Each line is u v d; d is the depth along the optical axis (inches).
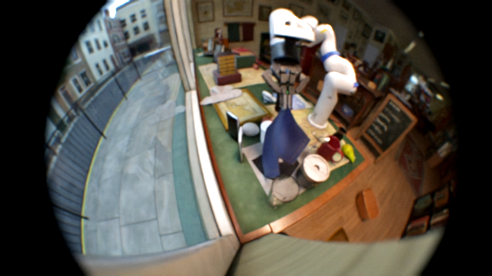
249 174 18.61
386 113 36.76
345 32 115.82
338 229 32.45
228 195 16.65
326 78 17.55
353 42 133.69
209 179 15.45
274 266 3.57
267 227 14.36
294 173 18.80
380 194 38.28
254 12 80.55
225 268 4.28
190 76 25.87
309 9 82.47
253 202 16.22
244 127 21.37
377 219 31.92
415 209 25.98
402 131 31.28
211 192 14.48
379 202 36.15
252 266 4.41
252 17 85.37
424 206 21.02
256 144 21.83
